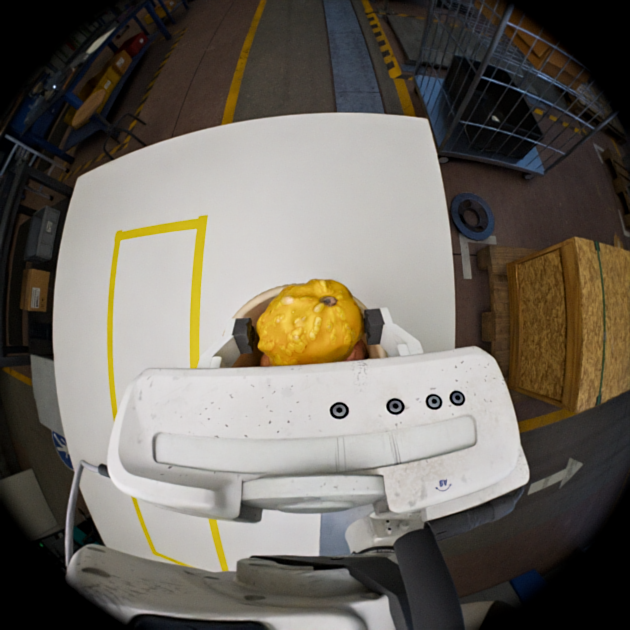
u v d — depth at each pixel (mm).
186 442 99
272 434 100
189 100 1493
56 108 1718
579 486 979
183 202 619
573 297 589
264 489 74
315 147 590
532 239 1185
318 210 579
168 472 83
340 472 86
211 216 606
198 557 559
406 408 104
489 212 1176
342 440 98
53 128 1849
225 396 114
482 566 1038
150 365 602
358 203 570
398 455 91
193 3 1779
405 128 569
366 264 561
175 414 107
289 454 95
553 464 1060
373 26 1390
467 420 97
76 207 683
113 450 84
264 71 1440
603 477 922
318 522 534
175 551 568
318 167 586
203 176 618
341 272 566
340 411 105
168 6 1458
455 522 71
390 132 573
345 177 577
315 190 583
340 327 146
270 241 586
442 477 78
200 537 562
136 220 635
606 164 1079
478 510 73
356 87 1353
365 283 559
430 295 543
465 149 1096
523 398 1015
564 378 614
